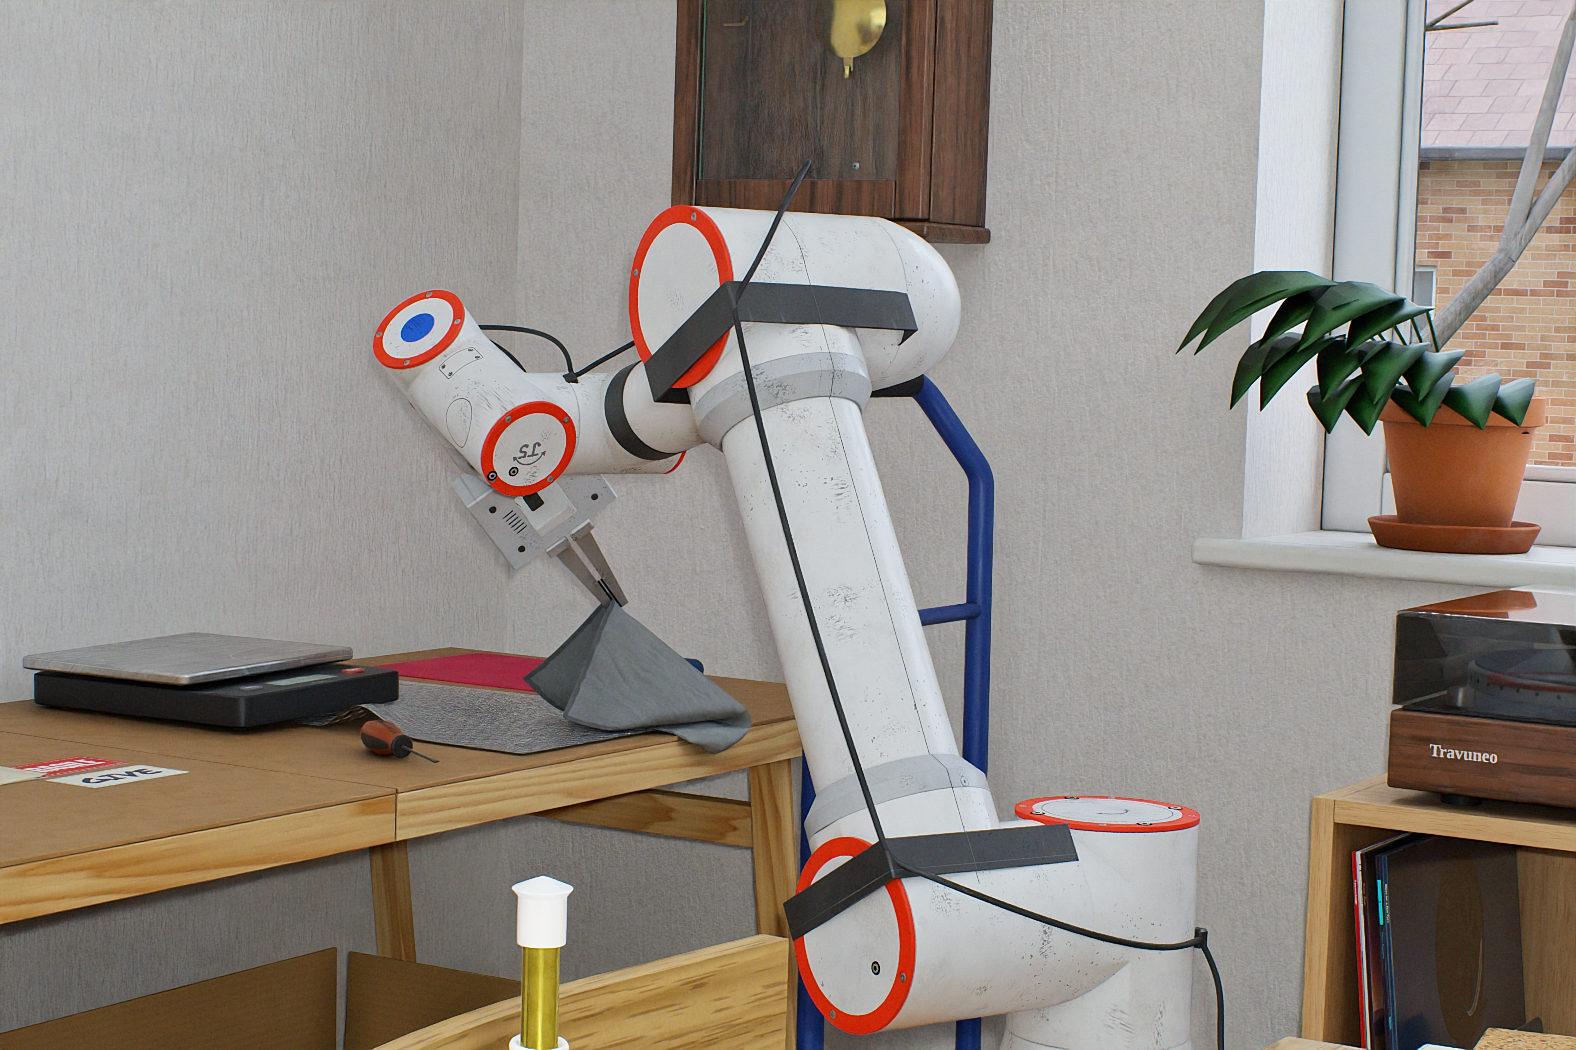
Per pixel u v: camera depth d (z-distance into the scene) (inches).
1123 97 109.99
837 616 69.80
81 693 97.74
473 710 101.99
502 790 89.21
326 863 117.04
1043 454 112.41
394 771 87.96
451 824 87.15
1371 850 89.43
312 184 113.66
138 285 105.94
